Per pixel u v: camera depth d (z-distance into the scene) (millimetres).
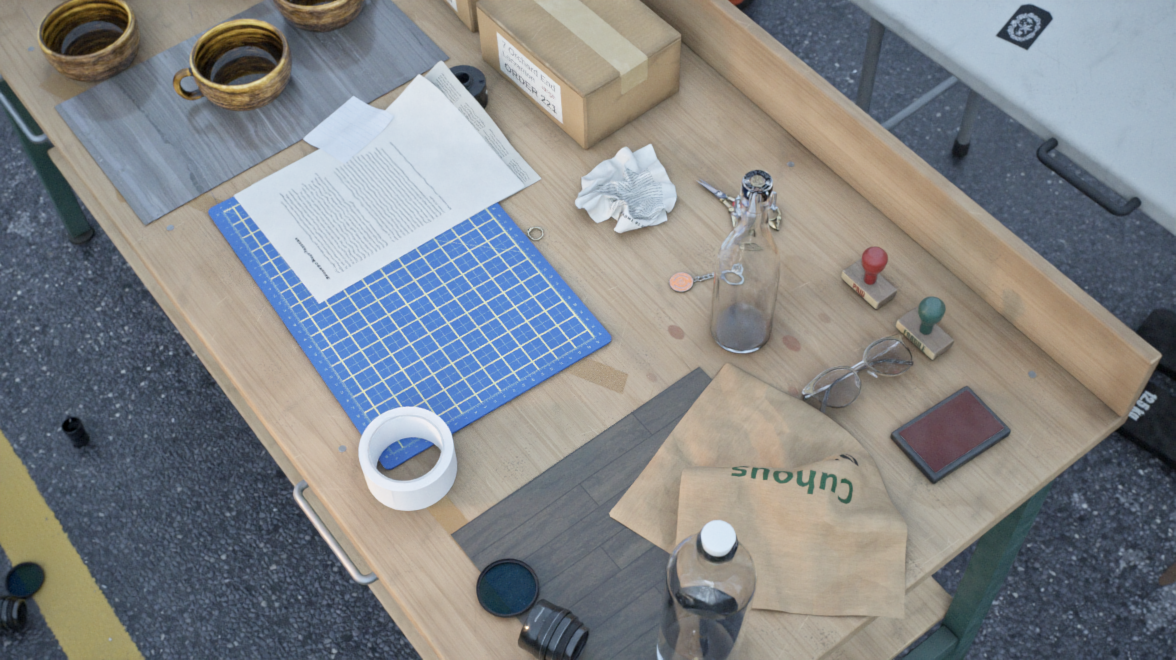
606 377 1608
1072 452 1535
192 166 1805
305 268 1704
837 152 1735
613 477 1535
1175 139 1909
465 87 1817
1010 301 1608
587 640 1414
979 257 1611
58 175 2678
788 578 1459
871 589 1448
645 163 1782
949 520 1494
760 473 1469
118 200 1780
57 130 1851
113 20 1935
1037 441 1544
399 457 1554
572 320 1649
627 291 1675
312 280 1693
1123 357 1497
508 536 1499
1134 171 1881
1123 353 1493
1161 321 2609
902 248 1697
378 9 1955
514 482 1537
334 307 1671
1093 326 1510
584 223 1735
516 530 1503
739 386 1587
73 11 1919
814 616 1439
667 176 1764
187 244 1737
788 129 1799
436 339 1640
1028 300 1579
